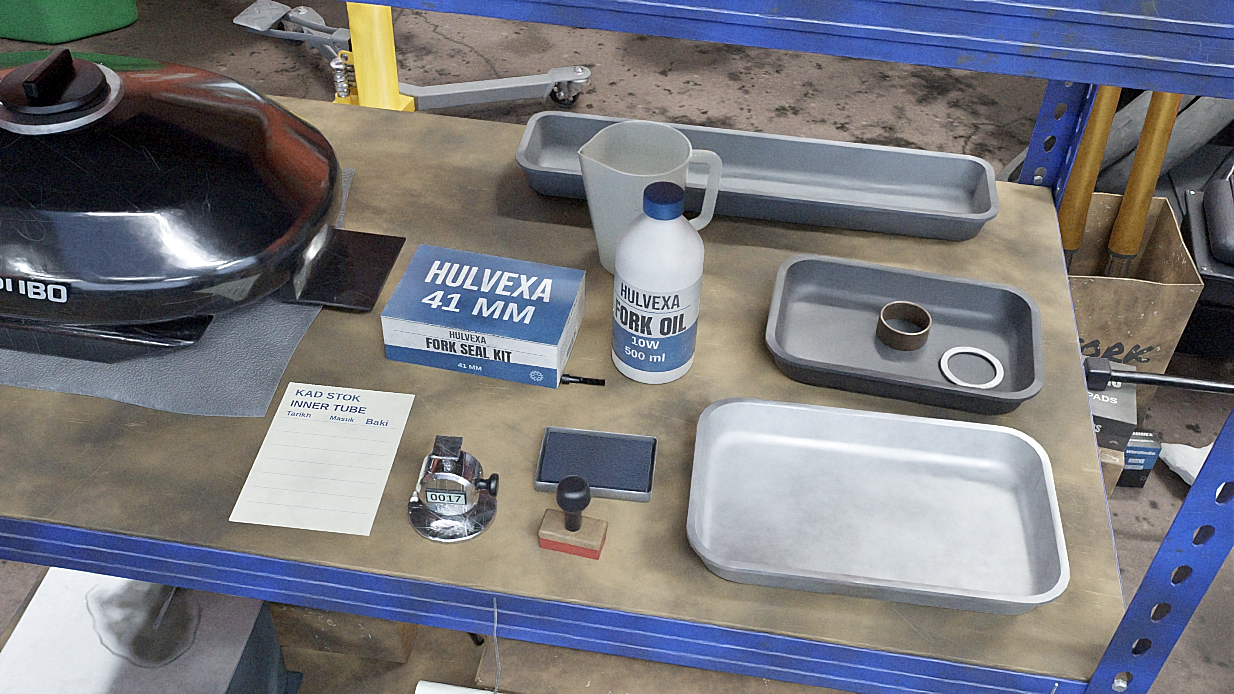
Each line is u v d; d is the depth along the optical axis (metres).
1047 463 0.939
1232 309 2.451
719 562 0.857
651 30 0.566
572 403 1.016
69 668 1.294
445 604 0.892
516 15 0.571
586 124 1.271
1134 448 2.251
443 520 0.911
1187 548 0.734
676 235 0.951
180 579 0.924
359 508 0.924
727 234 1.196
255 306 1.084
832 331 1.090
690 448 0.984
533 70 3.377
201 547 0.897
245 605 1.361
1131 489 2.318
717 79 3.379
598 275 1.142
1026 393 0.995
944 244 1.197
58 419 0.981
